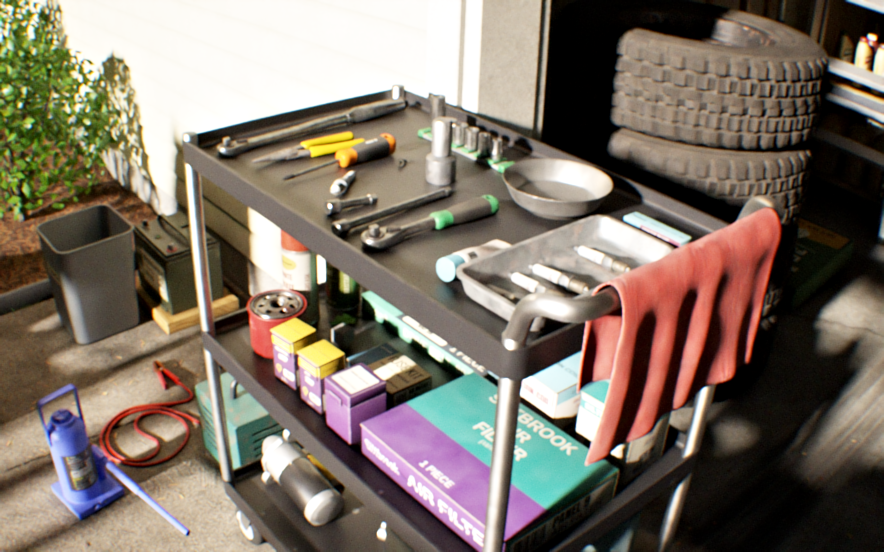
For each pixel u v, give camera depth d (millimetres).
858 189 3373
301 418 1329
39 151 2701
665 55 1774
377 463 1234
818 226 2972
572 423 1312
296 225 1101
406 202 1155
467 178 1267
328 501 1562
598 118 1969
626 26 1868
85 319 2314
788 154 1909
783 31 2044
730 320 974
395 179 1255
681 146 1881
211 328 1495
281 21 2012
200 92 2485
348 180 1217
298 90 2041
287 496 1666
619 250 1073
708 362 981
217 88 2392
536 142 1351
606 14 2004
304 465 1616
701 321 917
